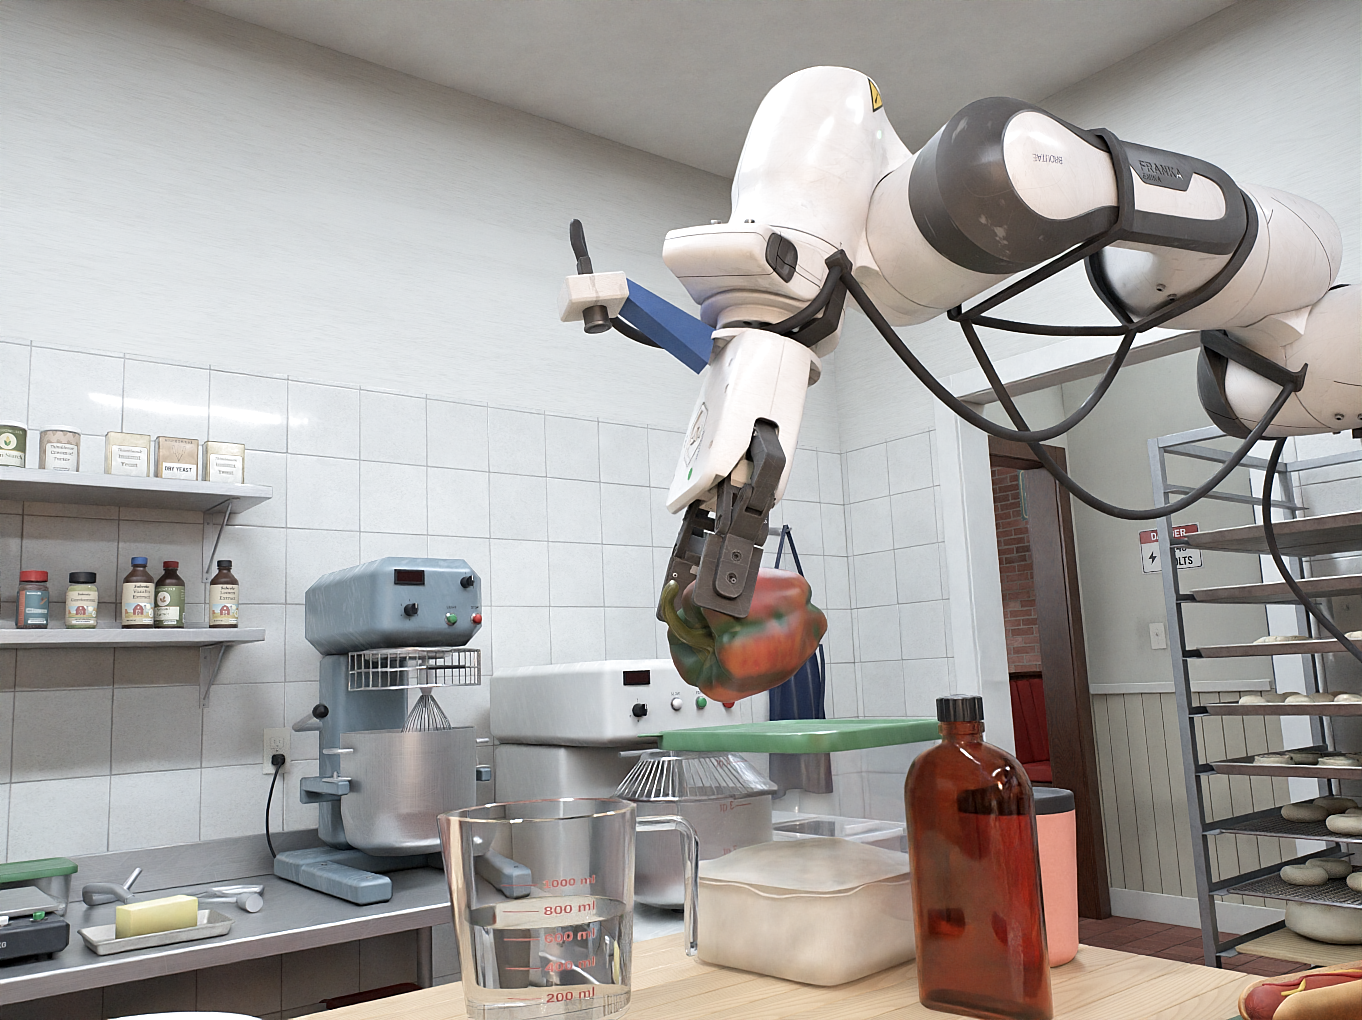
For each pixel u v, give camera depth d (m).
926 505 3.943
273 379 2.951
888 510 4.084
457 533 3.222
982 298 3.803
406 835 2.396
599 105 3.575
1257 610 4.555
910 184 0.648
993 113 0.616
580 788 2.854
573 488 3.497
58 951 1.907
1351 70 2.907
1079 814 4.984
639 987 0.843
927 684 3.893
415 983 2.949
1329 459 2.817
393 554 3.089
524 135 3.581
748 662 0.595
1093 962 0.858
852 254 0.671
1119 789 4.987
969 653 3.737
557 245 3.598
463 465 3.267
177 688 2.692
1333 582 2.206
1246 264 0.766
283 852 2.672
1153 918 4.806
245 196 2.977
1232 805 4.590
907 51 3.340
